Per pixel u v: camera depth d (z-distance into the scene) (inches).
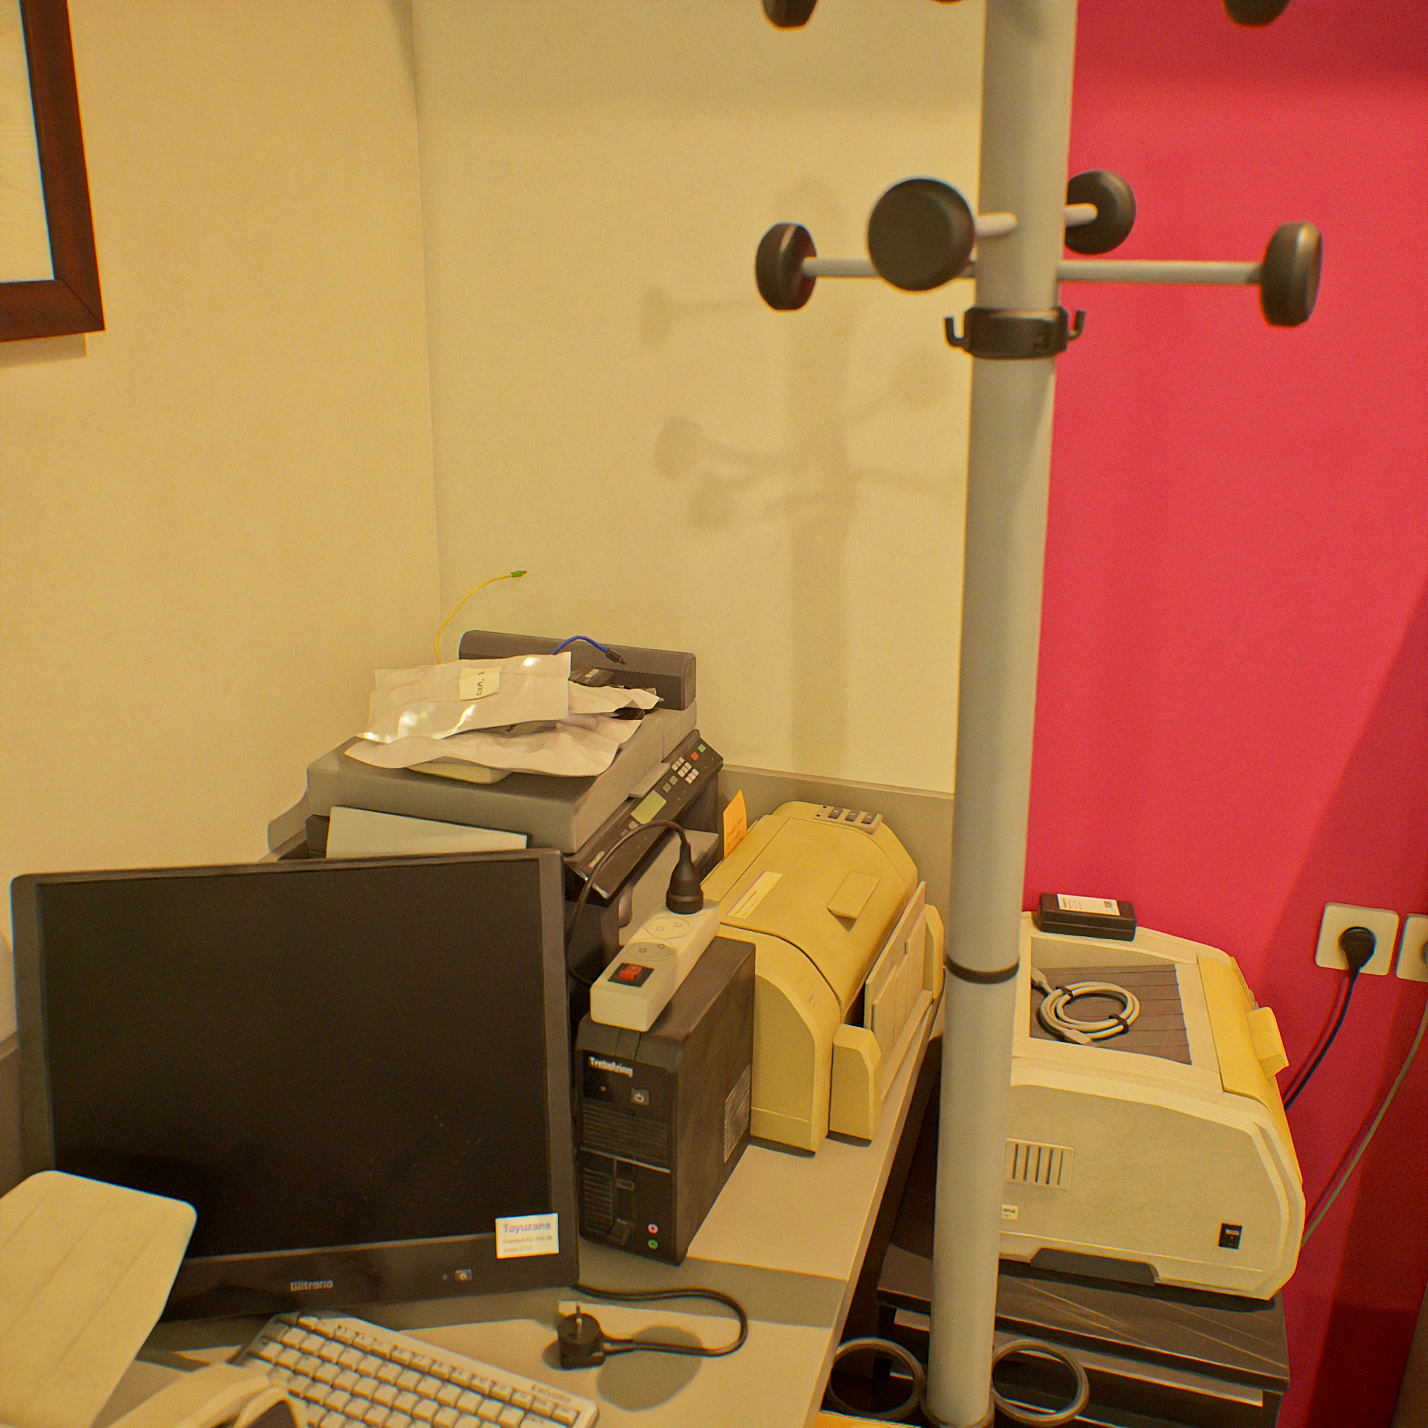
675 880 52.82
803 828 67.20
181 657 54.56
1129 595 63.64
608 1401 44.98
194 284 52.69
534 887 47.49
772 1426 44.14
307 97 58.11
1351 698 62.16
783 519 67.71
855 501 66.37
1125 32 56.44
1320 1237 71.06
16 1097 47.43
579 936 57.99
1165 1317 56.20
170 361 51.91
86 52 46.00
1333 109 55.13
